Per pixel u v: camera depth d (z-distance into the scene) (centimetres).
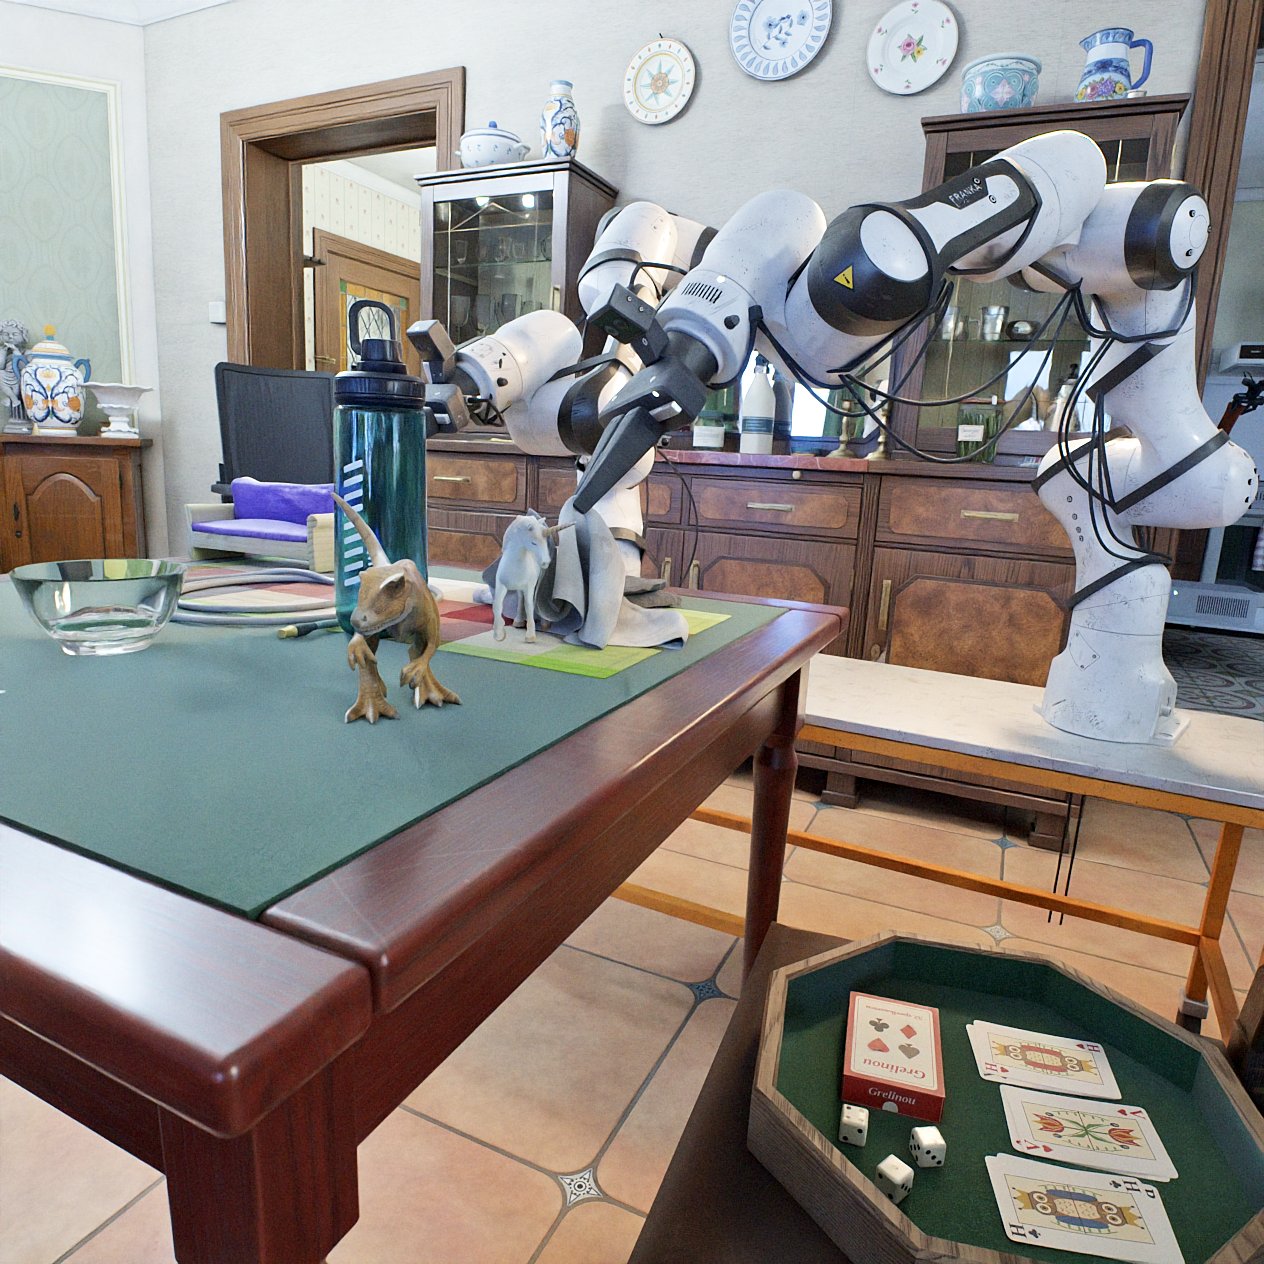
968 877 142.6
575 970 145.3
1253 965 155.2
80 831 31.5
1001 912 171.1
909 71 228.5
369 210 576.4
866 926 163.7
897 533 202.7
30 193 342.4
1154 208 81.1
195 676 52.7
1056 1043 59.4
